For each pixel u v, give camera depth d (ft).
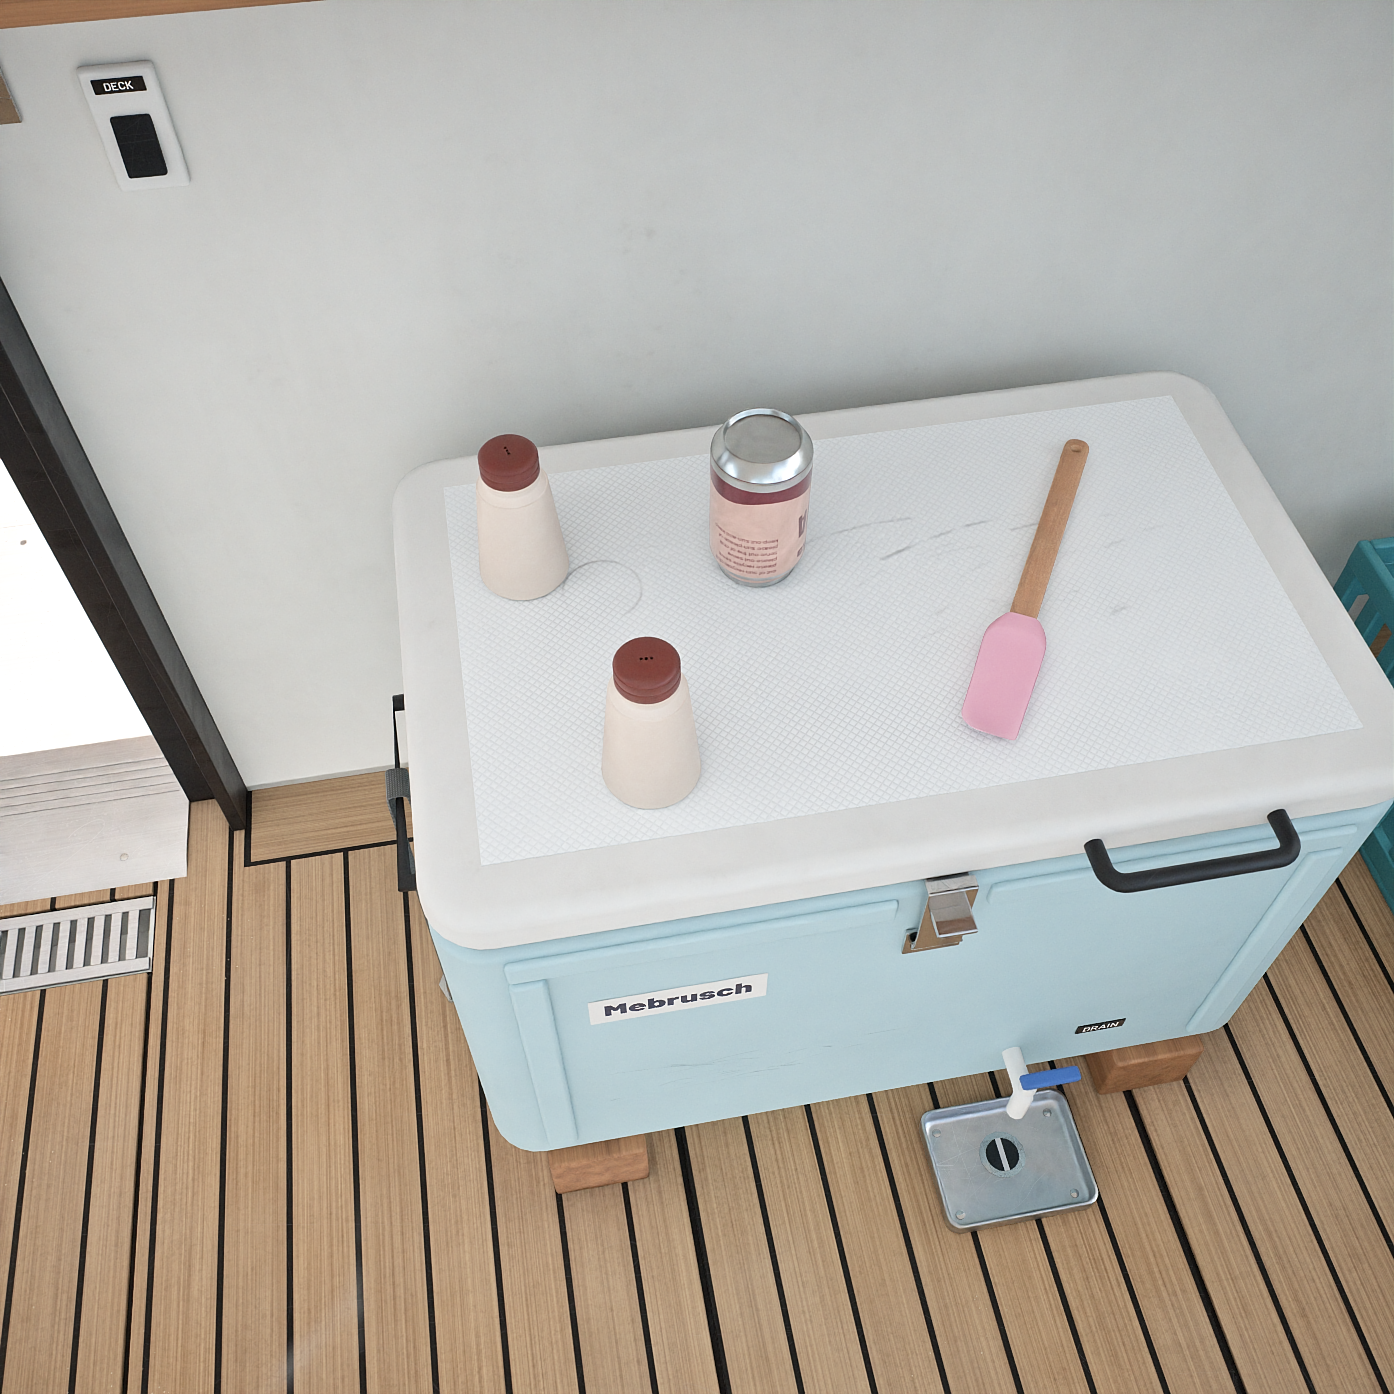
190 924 4.312
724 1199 3.803
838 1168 3.854
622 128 2.957
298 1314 3.626
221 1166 3.859
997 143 3.153
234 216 2.957
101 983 4.193
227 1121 3.936
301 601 3.934
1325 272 3.642
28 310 3.047
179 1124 3.931
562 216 3.100
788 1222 3.766
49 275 2.989
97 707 4.820
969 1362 3.555
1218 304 3.664
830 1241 3.736
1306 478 4.306
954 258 3.388
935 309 3.505
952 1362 3.555
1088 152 3.216
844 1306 3.636
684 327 3.407
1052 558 3.087
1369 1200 3.800
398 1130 3.920
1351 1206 3.790
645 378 3.513
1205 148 3.265
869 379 3.653
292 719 4.350
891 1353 3.568
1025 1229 3.754
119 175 2.812
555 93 2.868
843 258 3.329
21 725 4.774
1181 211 3.399
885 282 3.409
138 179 2.826
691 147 3.022
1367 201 3.479
